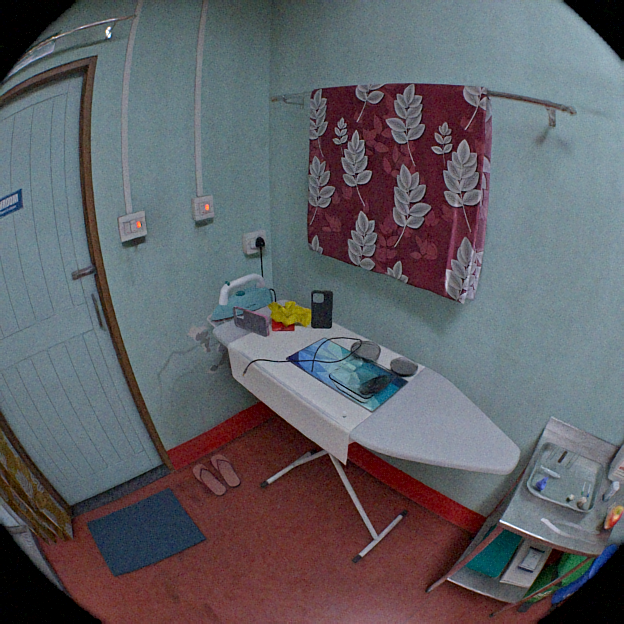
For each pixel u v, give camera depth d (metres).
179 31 0.867
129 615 0.652
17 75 0.414
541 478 0.694
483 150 0.698
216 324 1.533
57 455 1.100
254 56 1.149
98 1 0.487
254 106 1.266
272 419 2.019
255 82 1.215
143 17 0.719
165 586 0.927
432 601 0.911
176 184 1.168
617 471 0.559
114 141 0.918
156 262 1.221
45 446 1.042
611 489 0.507
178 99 1.023
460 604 0.853
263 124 1.335
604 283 0.643
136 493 1.402
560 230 0.708
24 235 0.822
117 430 1.357
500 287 0.898
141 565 0.993
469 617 0.756
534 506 0.618
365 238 1.070
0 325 0.809
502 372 0.965
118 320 1.167
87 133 0.833
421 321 1.146
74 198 0.941
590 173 0.582
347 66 0.978
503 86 0.661
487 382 1.017
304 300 1.566
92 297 1.103
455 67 0.732
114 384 1.295
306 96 1.042
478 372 1.034
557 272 0.750
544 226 0.740
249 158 1.357
